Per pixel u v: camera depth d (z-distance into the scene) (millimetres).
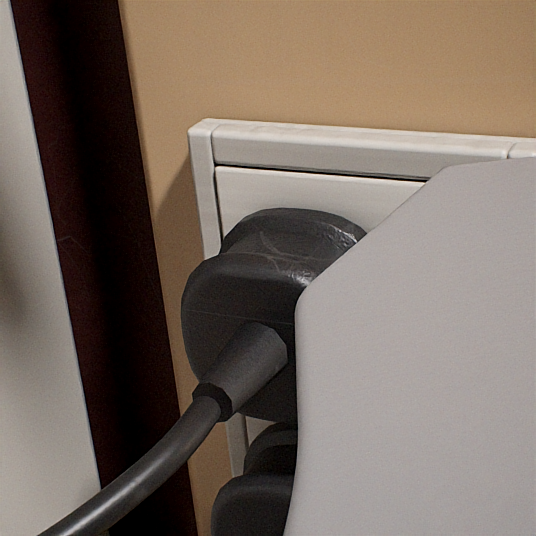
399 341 52
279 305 246
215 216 278
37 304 299
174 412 339
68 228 327
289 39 262
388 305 57
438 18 247
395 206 258
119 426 349
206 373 239
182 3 269
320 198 264
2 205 283
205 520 331
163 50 276
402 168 254
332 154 259
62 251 331
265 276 245
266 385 256
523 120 249
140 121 287
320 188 263
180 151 285
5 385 291
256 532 274
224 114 276
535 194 70
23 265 292
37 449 305
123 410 346
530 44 242
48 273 301
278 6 260
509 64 245
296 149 262
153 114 284
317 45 260
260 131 266
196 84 276
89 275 331
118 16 294
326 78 263
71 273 333
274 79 268
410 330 53
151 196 294
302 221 260
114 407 347
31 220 293
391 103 259
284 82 267
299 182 265
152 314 328
